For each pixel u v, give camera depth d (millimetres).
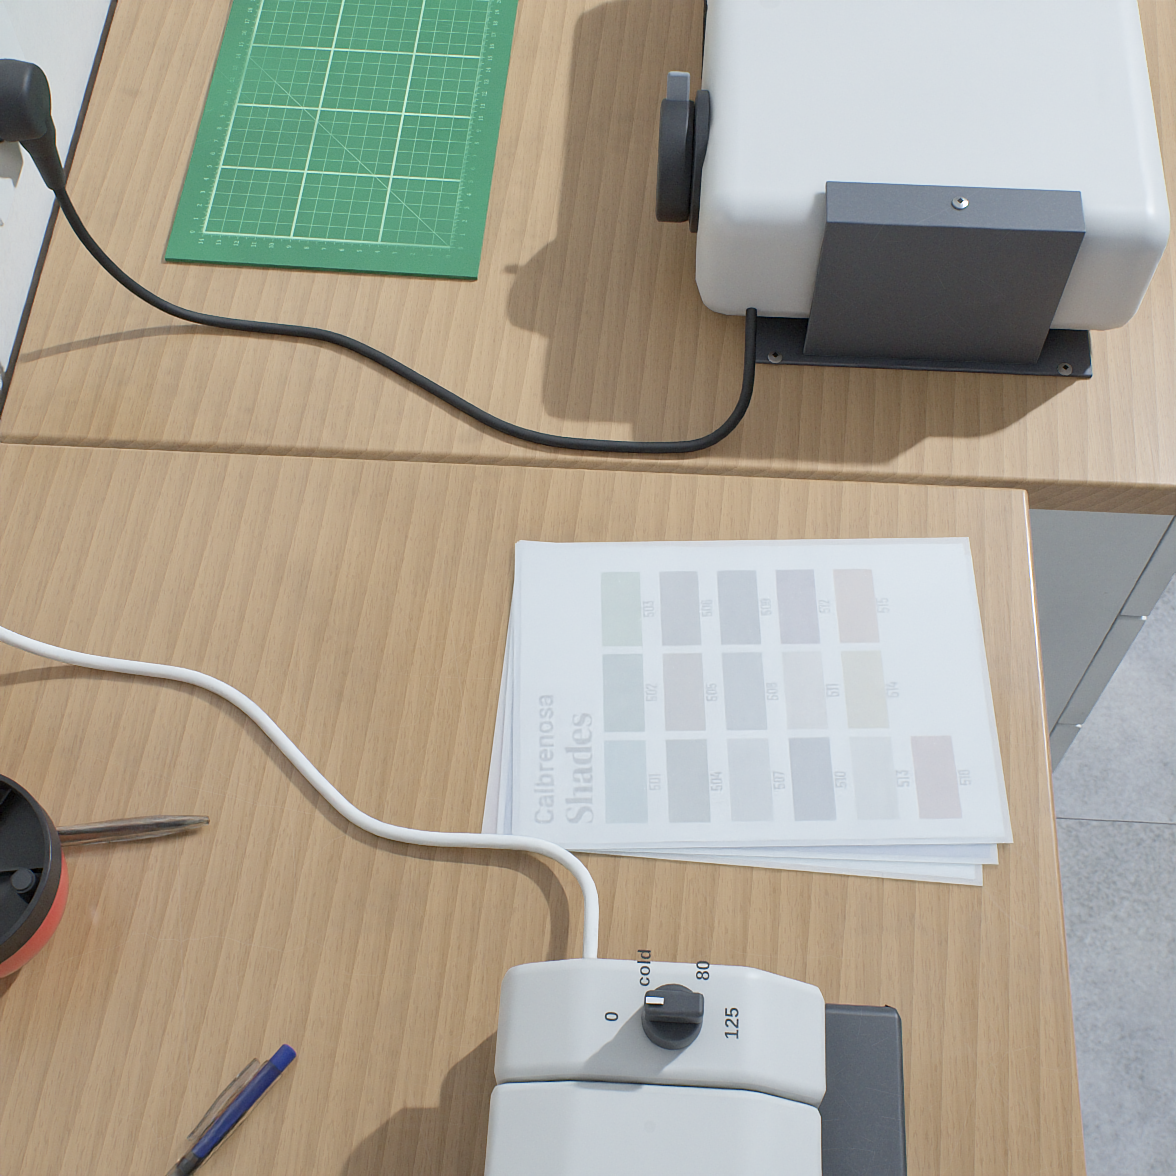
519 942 697
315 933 699
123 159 968
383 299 917
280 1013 683
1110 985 1477
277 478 811
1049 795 729
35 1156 655
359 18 1021
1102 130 839
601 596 774
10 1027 680
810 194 819
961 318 860
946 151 832
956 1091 667
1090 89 853
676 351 899
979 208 806
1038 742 741
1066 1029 679
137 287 884
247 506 803
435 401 883
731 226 823
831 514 800
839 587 777
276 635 769
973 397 883
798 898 706
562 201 952
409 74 997
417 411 880
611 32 1019
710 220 827
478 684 756
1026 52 866
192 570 786
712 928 700
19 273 918
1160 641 1647
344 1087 668
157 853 717
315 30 1016
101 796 730
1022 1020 680
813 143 835
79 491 808
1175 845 1542
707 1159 573
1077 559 941
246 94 990
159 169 964
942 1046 675
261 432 873
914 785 728
